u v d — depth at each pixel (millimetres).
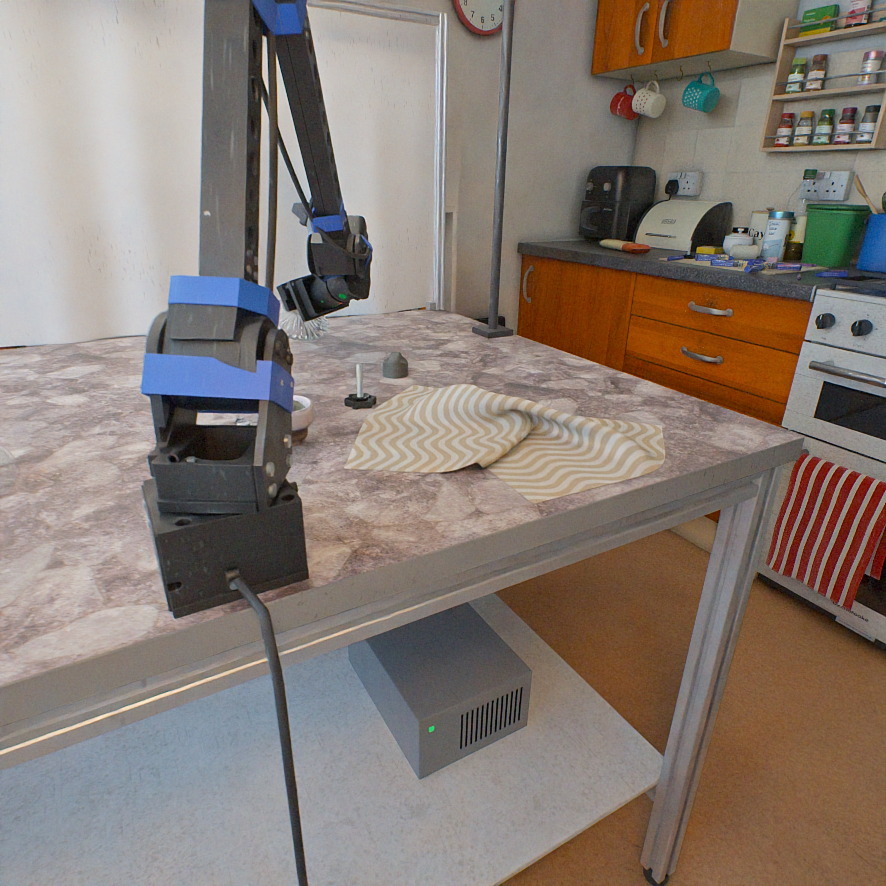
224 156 422
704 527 2024
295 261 1247
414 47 1205
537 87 2252
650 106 2216
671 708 1419
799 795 1221
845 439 1495
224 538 406
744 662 1560
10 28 902
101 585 440
